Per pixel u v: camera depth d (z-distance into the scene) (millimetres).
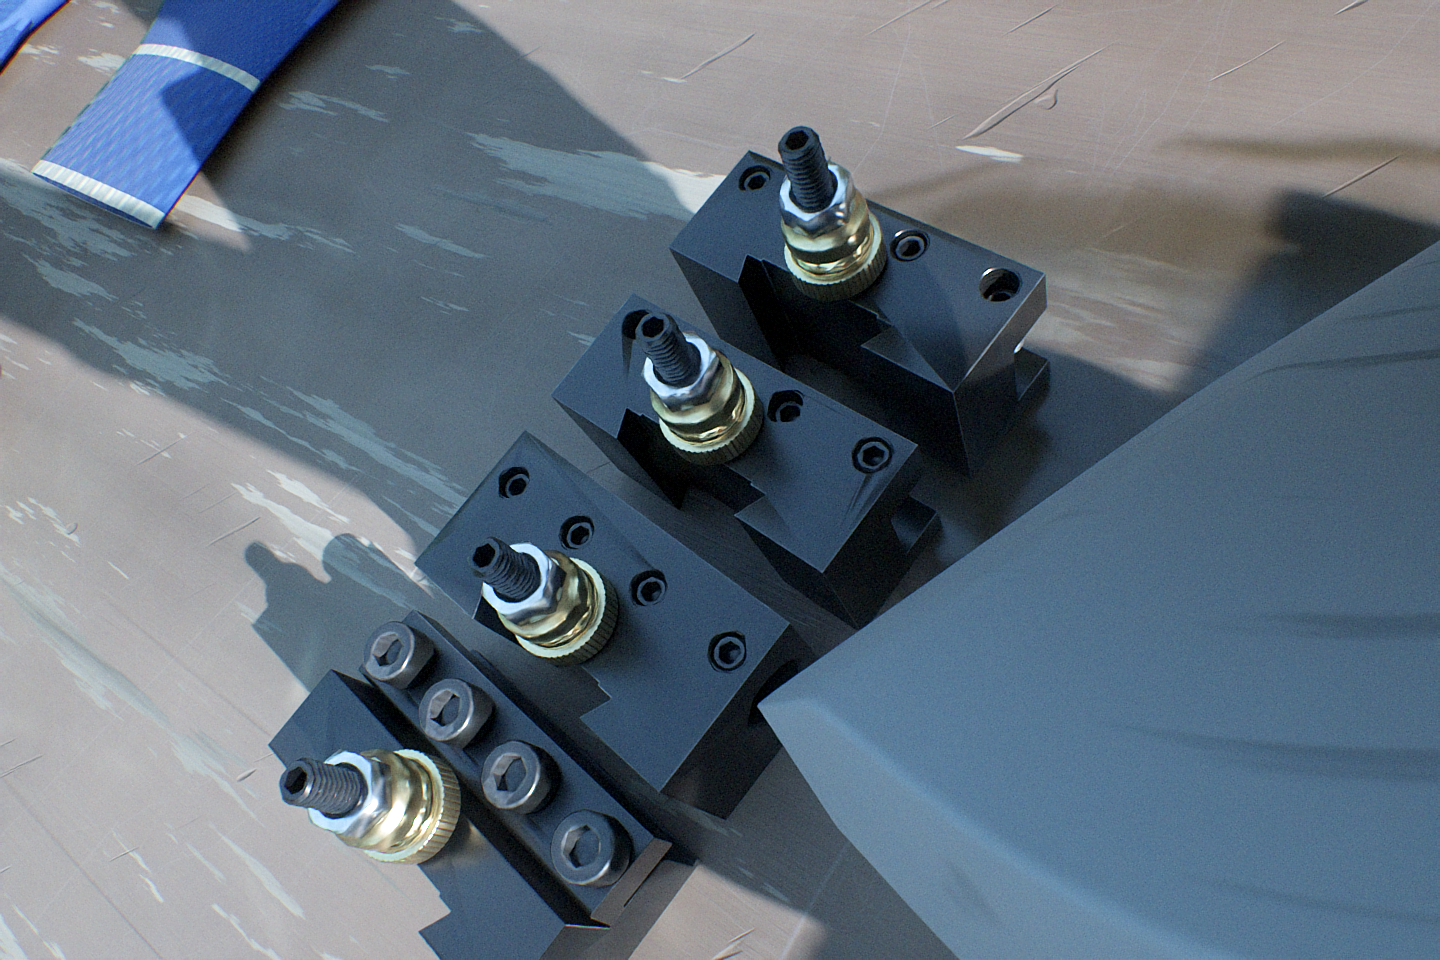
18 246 311
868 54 218
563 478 161
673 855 153
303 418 234
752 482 148
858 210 145
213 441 242
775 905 153
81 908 199
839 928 148
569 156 239
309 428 232
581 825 135
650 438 171
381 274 245
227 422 243
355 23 296
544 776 142
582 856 137
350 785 127
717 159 221
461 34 275
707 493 187
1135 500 58
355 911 177
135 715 214
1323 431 56
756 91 226
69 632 232
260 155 285
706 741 137
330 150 274
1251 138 178
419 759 142
